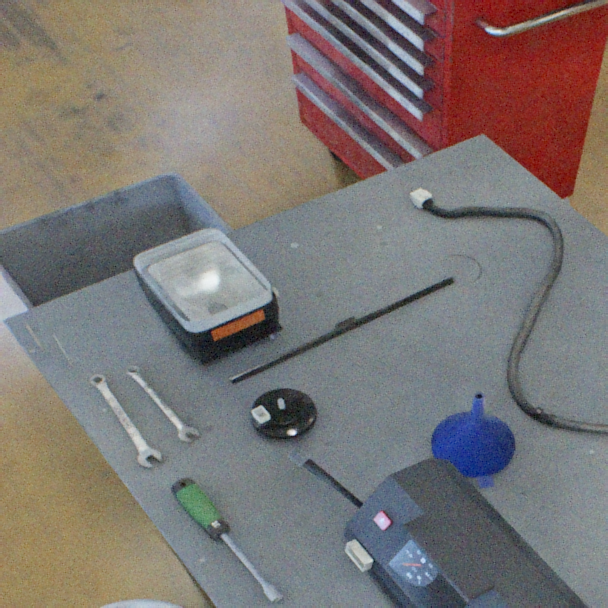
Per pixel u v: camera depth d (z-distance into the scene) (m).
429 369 1.297
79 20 2.830
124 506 1.920
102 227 1.696
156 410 1.210
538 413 1.247
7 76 2.647
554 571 1.048
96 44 2.773
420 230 1.452
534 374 1.313
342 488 1.089
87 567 1.836
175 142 2.566
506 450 1.211
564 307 1.392
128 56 2.757
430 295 1.377
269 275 1.365
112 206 1.675
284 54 2.845
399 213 1.469
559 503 1.196
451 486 1.056
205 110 2.656
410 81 1.853
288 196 2.493
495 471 1.205
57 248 1.669
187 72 2.745
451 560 0.982
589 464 1.236
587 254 1.462
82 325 1.275
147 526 1.900
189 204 1.728
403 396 1.266
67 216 1.632
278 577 1.096
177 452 1.178
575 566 1.147
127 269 1.808
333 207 1.460
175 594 1.824
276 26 2.922
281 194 2.495
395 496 1.038
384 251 1.418
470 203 1.500
